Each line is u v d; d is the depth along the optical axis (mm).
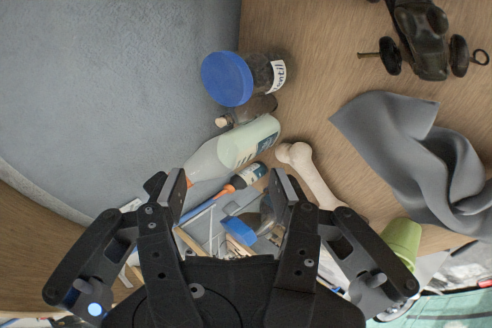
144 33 158
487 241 88
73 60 124
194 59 236
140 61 185
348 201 300
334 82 193
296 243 59
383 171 186
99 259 54
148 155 316
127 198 350
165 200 85
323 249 2334
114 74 174
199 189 557
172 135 325
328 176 302
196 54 231
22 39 61
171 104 272
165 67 216
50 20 70
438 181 126
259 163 415
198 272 53
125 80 190
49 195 200
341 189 297
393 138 154
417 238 186
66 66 123
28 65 87
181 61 225
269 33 199
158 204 81
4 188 118
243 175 390
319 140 269
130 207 365
